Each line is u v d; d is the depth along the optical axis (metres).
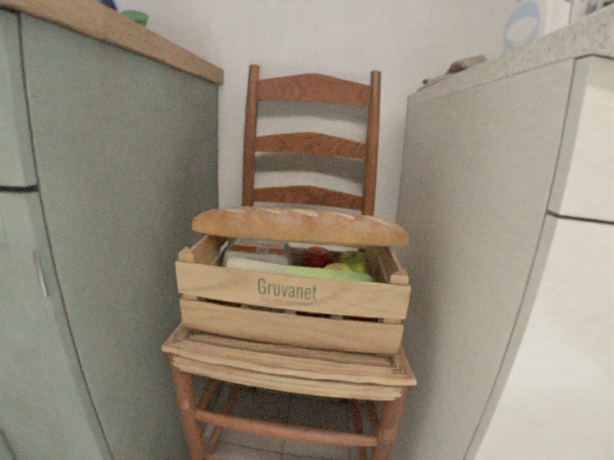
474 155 0.355
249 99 0.692
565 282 0.216
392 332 0.420
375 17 0.665
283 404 0.886
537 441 0.270
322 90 0.697
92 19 0.282
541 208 0.223
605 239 0.202
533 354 0.239
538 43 0.222
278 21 0.691
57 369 0.304
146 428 0.468
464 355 0.344
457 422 0.336
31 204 0.246
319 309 0.421
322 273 0.500
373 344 0.429
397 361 0.437
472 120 0.360
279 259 0.575
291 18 0.686
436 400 0.411
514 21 0.351
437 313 0.452
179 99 0.540
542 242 0.220
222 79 0.729
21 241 0.255
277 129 0.771
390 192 0.786
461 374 0.345
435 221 0.494
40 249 0.260
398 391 0.402
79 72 0.287
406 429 0.529
